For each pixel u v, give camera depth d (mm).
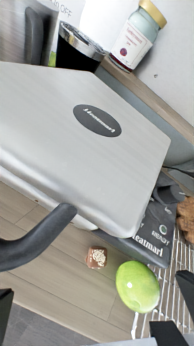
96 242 182
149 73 326
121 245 141
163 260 142
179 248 257
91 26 308
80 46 197
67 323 127
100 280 160
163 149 187
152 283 138
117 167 113
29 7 171
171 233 170
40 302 125
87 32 319
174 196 173
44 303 126
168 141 217
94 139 117
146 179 125
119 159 120
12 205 155
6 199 155
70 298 137
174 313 184
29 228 152
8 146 74
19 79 109
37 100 106
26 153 77
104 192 91
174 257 238
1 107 85
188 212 286
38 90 114
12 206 155
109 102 179
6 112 85
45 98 113
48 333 651
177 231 281
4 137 75
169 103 357
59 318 126
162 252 147
